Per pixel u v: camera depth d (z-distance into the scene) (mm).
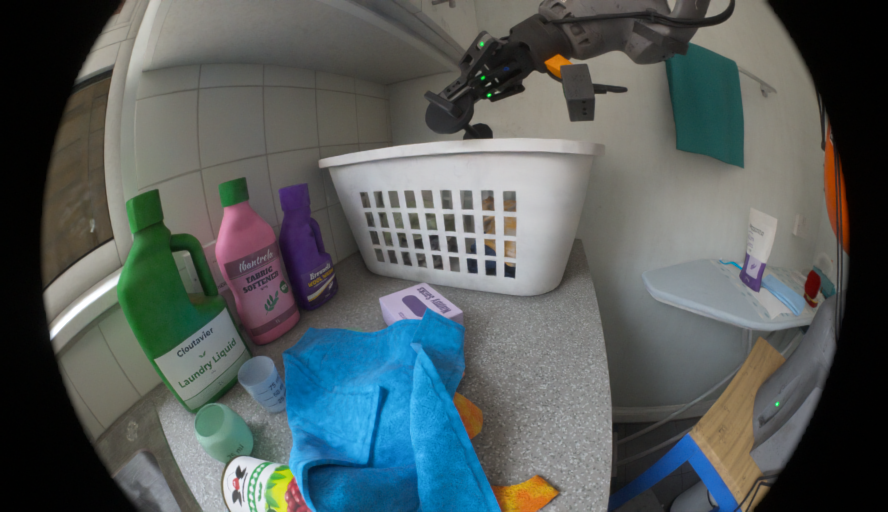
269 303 340
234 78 291
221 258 272
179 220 256
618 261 670
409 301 381
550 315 389
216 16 126
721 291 342
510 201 547
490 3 523
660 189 544
